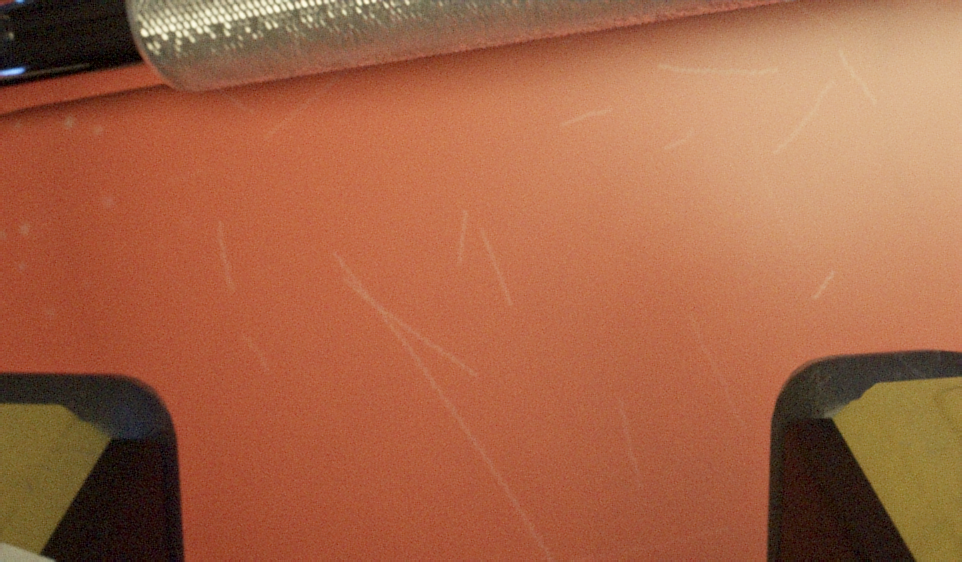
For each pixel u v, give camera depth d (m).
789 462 0.122
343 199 0.303
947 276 0.293
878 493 0.114
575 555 0.300
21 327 0.309
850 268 0.295
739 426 0.297
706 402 0.297
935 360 0.126
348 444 0.303
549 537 0.300
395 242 0.302
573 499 0.300
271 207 0.304
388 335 0.302
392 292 0.302
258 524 0.305
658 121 0.298
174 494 0.123
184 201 0.306
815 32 0.295
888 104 0.294
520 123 0.300
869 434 0.119
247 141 0.304
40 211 0.308
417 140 0.302
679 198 0.297
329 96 0.303
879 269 0.294
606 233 0.299
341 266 0.303
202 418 0.306
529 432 0.300
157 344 0.306
